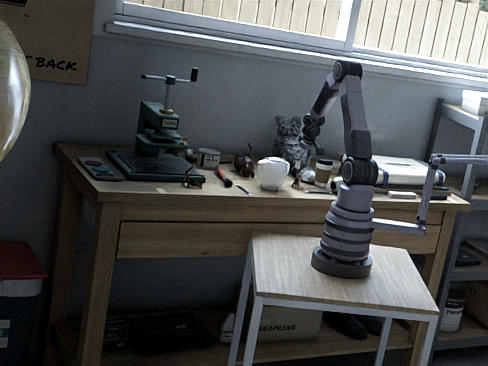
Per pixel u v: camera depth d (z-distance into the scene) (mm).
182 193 2930
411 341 3869
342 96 2912
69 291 3299
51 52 3047
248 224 3156
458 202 3675
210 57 3388
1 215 3146
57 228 3226
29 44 3000
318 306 2665
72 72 3107
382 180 3523
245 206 3135
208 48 3372
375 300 2740
